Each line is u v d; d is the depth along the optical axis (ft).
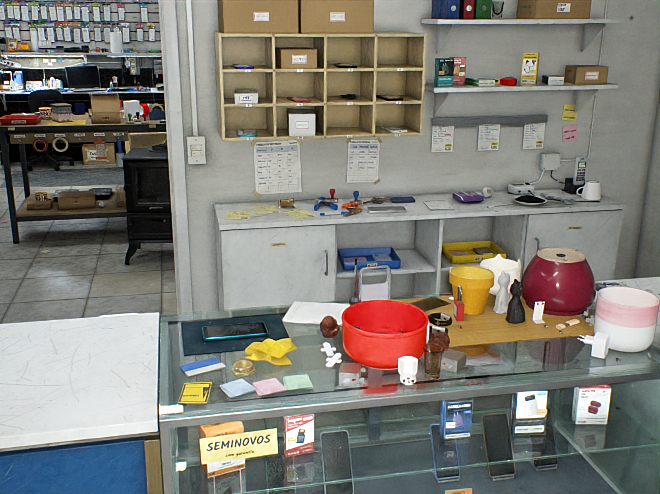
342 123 11.142
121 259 17.911
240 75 10.635
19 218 18.935
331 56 10.821
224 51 10.495
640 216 12.707
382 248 11.551
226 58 10.528
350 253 11.509
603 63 11.757
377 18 10.831
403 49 11.008
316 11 9.952
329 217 10.410
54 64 28.374
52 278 16.624
